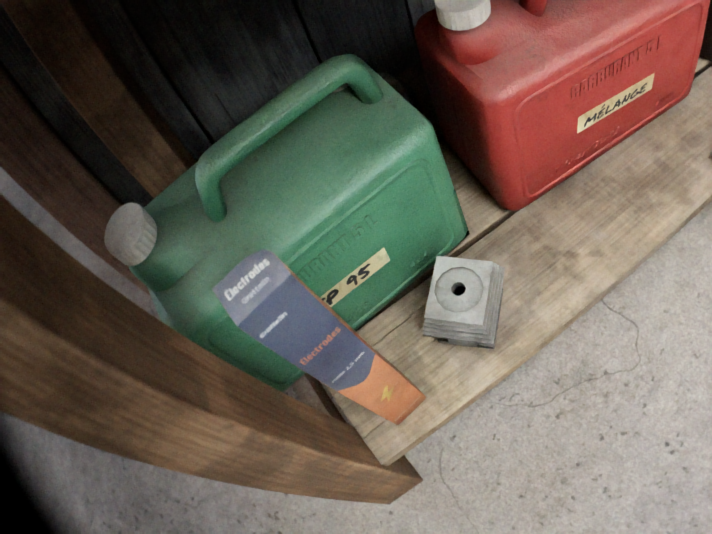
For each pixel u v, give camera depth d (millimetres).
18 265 126
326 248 441
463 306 503
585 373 689
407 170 464
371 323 566
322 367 335
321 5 639
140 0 451
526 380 685
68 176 477
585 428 647
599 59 530
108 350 164
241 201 422
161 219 381
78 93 383
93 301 175
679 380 679
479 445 635
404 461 592
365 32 719
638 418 652
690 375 682
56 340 130
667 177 664
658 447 629
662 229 625
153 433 197
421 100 742
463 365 541
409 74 770
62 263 163
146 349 201
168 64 524
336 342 333
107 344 166
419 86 757
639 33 546
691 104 728
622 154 685
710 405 657
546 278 595
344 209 432
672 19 570
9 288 113
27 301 122
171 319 361
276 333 278
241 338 413
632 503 589
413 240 535
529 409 663
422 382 530
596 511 584
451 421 653
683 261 775
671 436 636
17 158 405
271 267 267
